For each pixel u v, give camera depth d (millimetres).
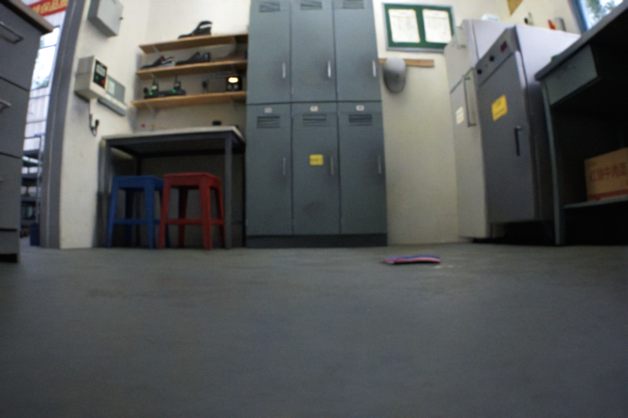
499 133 2059
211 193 3153
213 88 3051
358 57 2726
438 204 3037
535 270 805
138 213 3104
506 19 2981
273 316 484
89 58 2282
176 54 3262
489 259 1202
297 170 2695
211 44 3197
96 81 2332
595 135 1683
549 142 1699
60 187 2171
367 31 2737
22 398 179
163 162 3197
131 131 3157
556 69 1508
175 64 3100
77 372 242
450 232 3016
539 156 1699
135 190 2774
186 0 3300
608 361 211
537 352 267
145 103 3073
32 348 277
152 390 229
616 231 1747
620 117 1596
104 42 2603
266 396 231
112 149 2842
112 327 389
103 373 249
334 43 2765
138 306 521
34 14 993
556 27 2098
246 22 3243
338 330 406
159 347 330
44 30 1084
